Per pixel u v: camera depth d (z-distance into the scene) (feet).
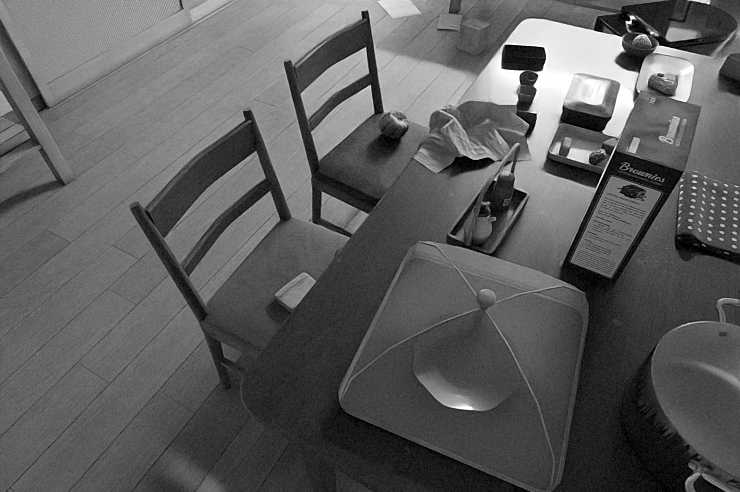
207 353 5.556
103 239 6.686
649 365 2.316
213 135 8.185
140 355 5.544
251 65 9.643
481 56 9.831
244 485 4.650
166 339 5.676
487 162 3.889
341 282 3.129
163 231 3.546
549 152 3.854
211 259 6.449
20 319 5.861
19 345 5.633
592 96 4.169
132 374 5.394
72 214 6.998
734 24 7.408
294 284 4.131
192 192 3.756
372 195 4.994
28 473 4.729
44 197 7.229
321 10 11.206
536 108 4.368
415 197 3.633
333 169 5.237
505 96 4.494
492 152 3.959
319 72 4.970
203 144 8.029
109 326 5.793
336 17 10.974
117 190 7.320
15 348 5.609
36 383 5.330
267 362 2.767
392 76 9.357
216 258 6.459
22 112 6.469
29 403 5.184
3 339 5.685
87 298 6.054
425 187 3.704
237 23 10.807
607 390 2.651
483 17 10.943
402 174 3.801
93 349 5.595
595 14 11.015
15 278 6.260
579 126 4.170
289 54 9.915
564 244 3.329
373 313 2.976
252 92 9.020
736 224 3.414
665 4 7.863
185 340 5.666
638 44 4.856
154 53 9.965
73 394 5.247
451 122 3.987
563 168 3.839
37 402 5.191
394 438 2.490
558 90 4.555
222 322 4.015
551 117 4.279
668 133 2.602
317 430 2.518
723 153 3.949
